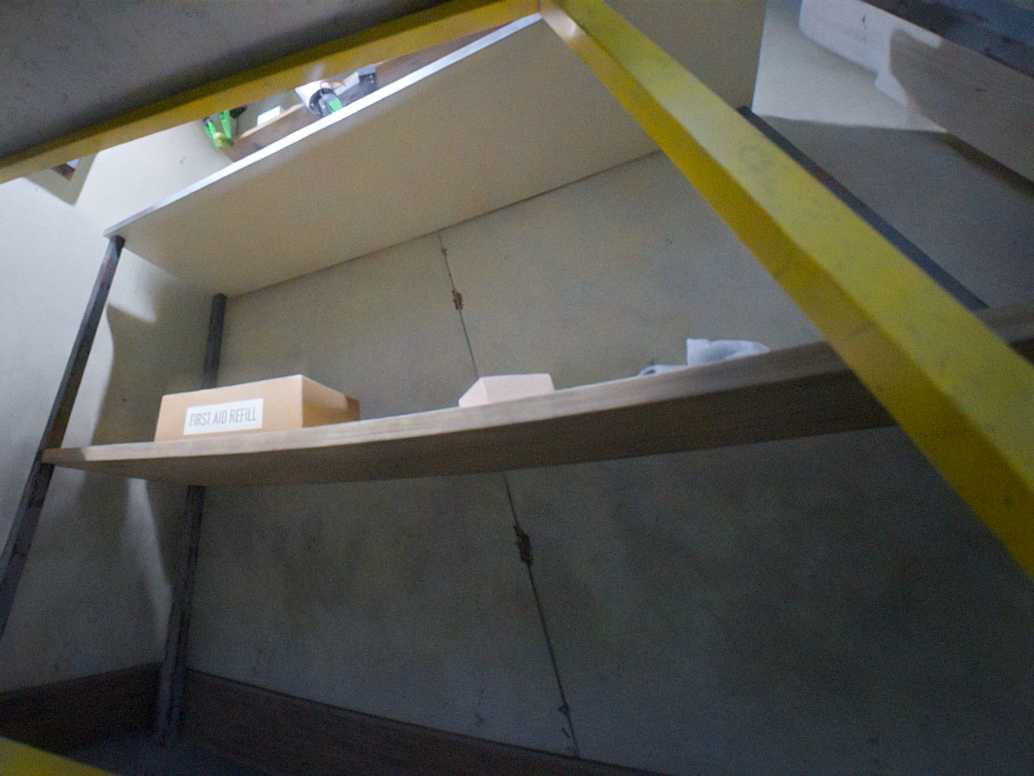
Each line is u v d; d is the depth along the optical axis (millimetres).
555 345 695
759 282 576
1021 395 128
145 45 516
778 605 404
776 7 790
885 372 156
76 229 1020
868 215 506
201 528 861
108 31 502
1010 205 461
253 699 613
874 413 352
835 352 247
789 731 355
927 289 156
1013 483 119
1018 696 300
